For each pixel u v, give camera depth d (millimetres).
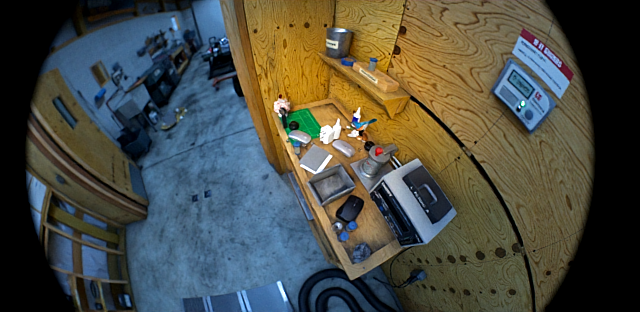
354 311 847
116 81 1292
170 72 2790
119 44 1147
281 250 1240
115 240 884
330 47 581
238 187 1594
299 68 810
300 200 1225
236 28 536
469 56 218
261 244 1263
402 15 323
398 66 454
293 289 1032
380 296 958
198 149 1895
